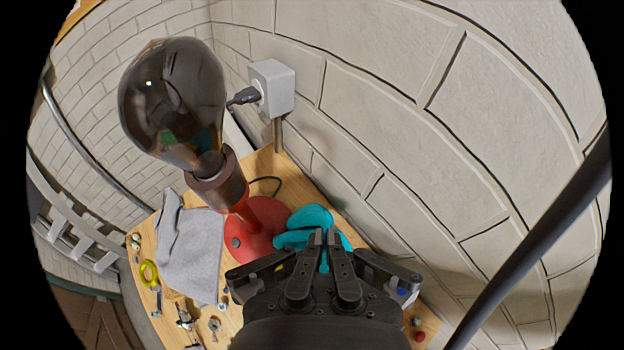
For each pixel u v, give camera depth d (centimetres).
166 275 17.0
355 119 17.0
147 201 69.4
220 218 26.8
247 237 23.1
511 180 6.5
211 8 33.8
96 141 27.5
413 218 16.8
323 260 16.9
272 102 22.0
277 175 33.6
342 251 12.0
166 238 20.5
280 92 21.6
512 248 6.9
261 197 28.6
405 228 18.6
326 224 17.3
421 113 11.0
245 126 61.7
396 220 19.3
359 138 18.0
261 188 31.6
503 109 5.6
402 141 13.7
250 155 35.6
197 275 19.8
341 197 28.0
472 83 6.7
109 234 47.8
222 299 19.1
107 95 24.5
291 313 6.1
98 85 18.3
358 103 15.6
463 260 12.3
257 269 9.3
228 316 17.6
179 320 13.4
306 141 28.0
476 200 9.6
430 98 9.8
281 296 7.2
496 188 7.8
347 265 9.4
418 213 15.8
